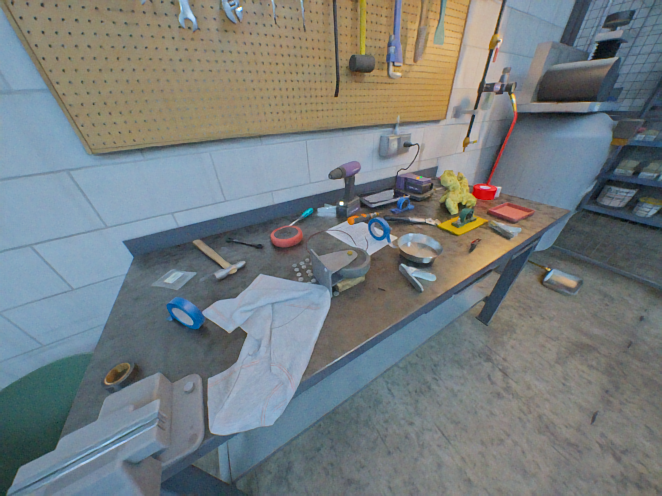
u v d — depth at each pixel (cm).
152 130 64.7
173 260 76.3
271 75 73.8
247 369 41.4
